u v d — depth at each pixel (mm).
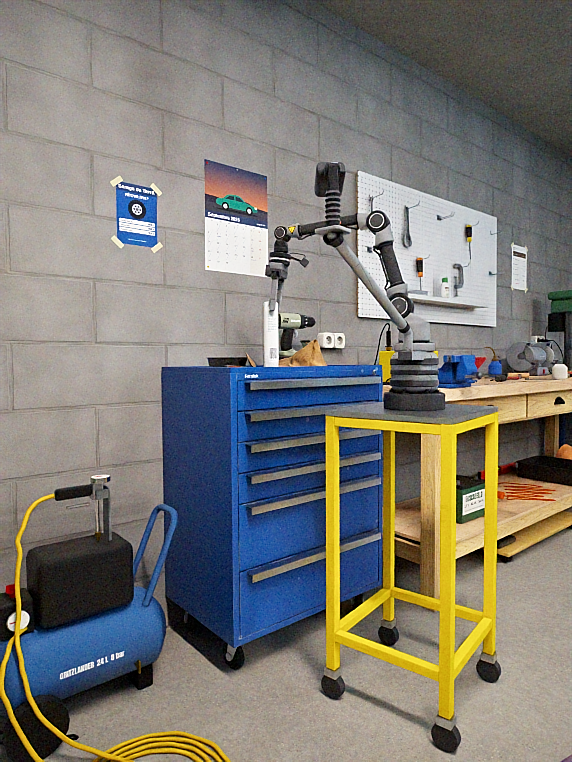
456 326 3058
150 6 1792
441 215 2893
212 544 1610
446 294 2830
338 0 2272
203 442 1634
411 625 1899
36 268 1582
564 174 3964
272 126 2148
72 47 1630
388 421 1342
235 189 2038
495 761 1245
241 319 2074
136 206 1780
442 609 1266
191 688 1539
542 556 2550
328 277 2377
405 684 1551
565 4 2295
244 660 1684
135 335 1791
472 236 3103
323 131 2334
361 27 2460
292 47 2206
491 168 3271
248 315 2095
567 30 2480
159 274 1843
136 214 1781
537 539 2587
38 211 1581
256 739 1328
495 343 3353
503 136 3358
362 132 2498
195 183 1925
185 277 1909
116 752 1270
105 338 1724
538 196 3693
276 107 2159
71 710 1441
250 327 2103
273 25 2138
